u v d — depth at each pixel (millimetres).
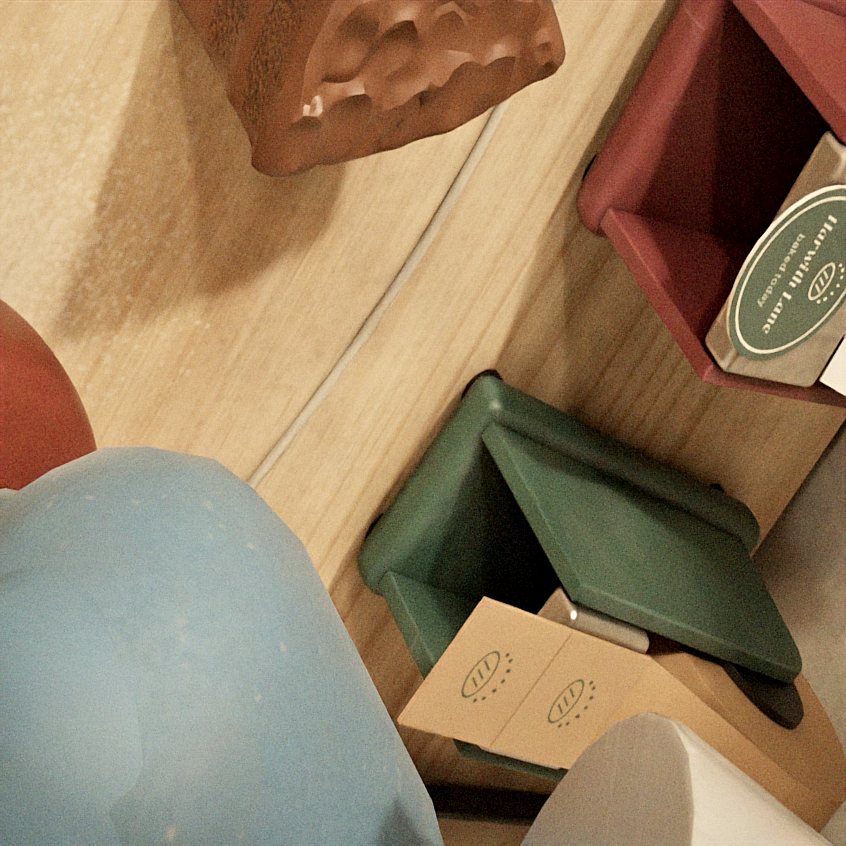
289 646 78
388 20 442
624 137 596
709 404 725
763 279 541
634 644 613
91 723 73
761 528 792
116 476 81
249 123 457
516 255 621
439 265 604
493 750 603
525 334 645
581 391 678
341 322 595
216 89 520
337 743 79
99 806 73
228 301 564
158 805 73
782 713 671
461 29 456
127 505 79
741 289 538
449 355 630
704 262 612
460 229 601
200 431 587
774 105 614
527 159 600
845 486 801
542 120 594
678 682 626
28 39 480
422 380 630
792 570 812
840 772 686
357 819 80
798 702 692
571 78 590
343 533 651
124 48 497
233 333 572
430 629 631
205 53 511
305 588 81
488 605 556
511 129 588
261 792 76
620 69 600
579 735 621
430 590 651
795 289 552
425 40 452
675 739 68
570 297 647
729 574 704
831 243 549
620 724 73
